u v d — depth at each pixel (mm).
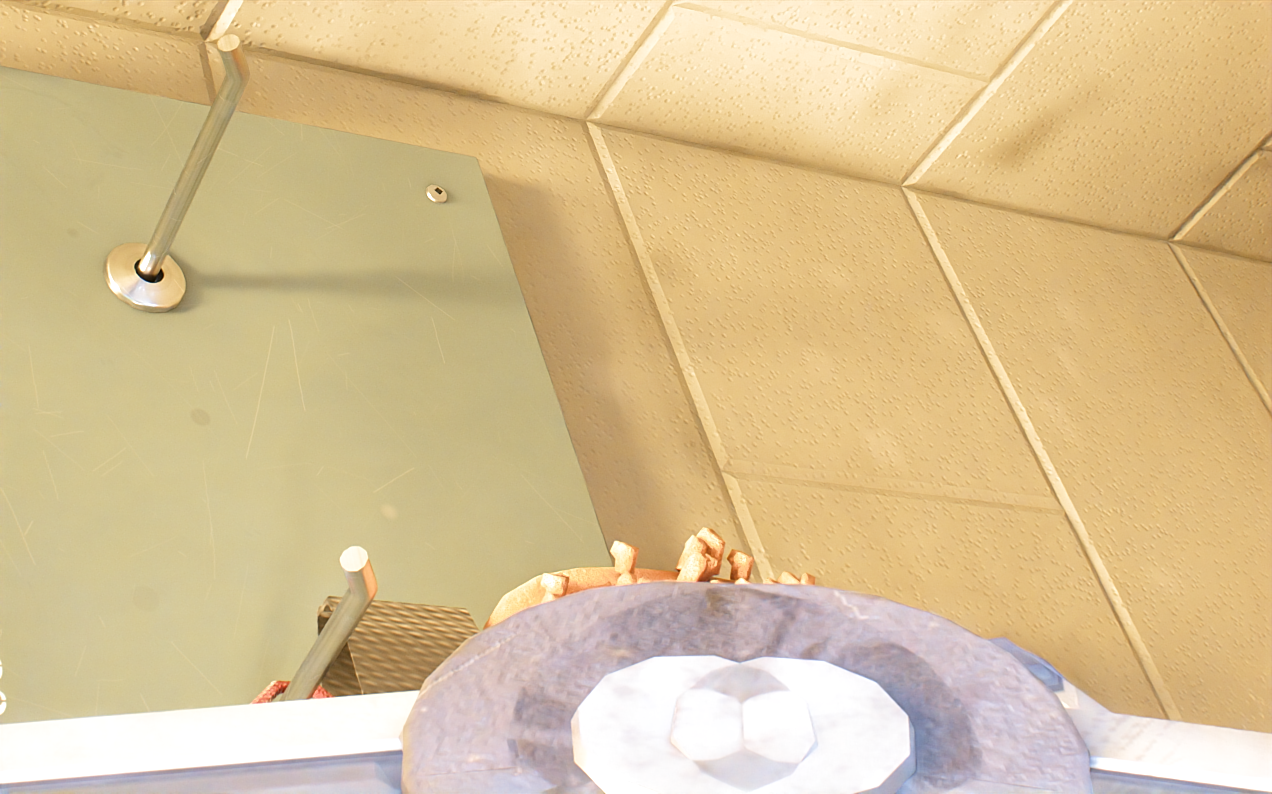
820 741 67
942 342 1117
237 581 763
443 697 69
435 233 951
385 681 701
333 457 827
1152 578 1059
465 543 829
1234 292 1306
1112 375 1173
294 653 753
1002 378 1121
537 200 1037
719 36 1086
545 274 1000
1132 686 993
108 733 69
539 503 863
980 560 1004
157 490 774
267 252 890
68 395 786
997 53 1150
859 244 1144
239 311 858
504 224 1011
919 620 73
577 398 950
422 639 723
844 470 1003
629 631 73
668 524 921
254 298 867
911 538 991
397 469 839
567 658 71
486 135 1054
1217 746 68
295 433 826
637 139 1113
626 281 1026
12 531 732
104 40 966
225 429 811
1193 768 67
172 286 844
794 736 67
